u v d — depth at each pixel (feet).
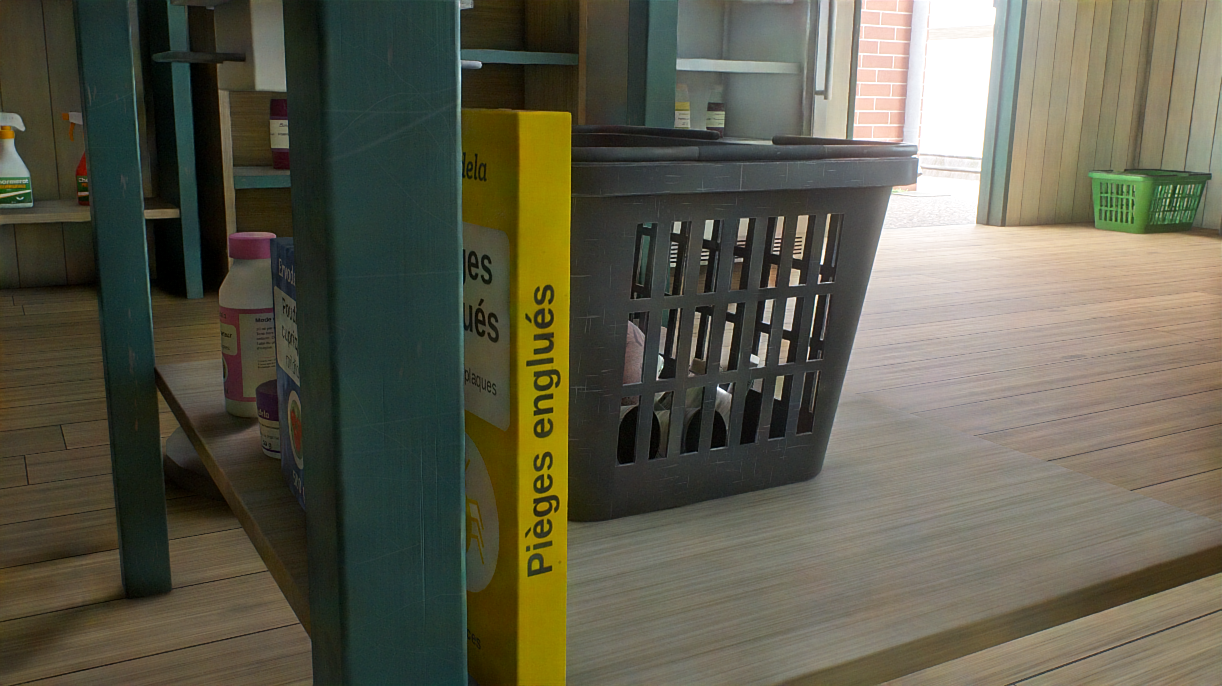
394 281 1.100
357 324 1.090
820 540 2.214
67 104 9.108
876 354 7.304
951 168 24.139
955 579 2.043
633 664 1.718
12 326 7.709
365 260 1.081
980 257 11.949
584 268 2.067
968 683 3.191
